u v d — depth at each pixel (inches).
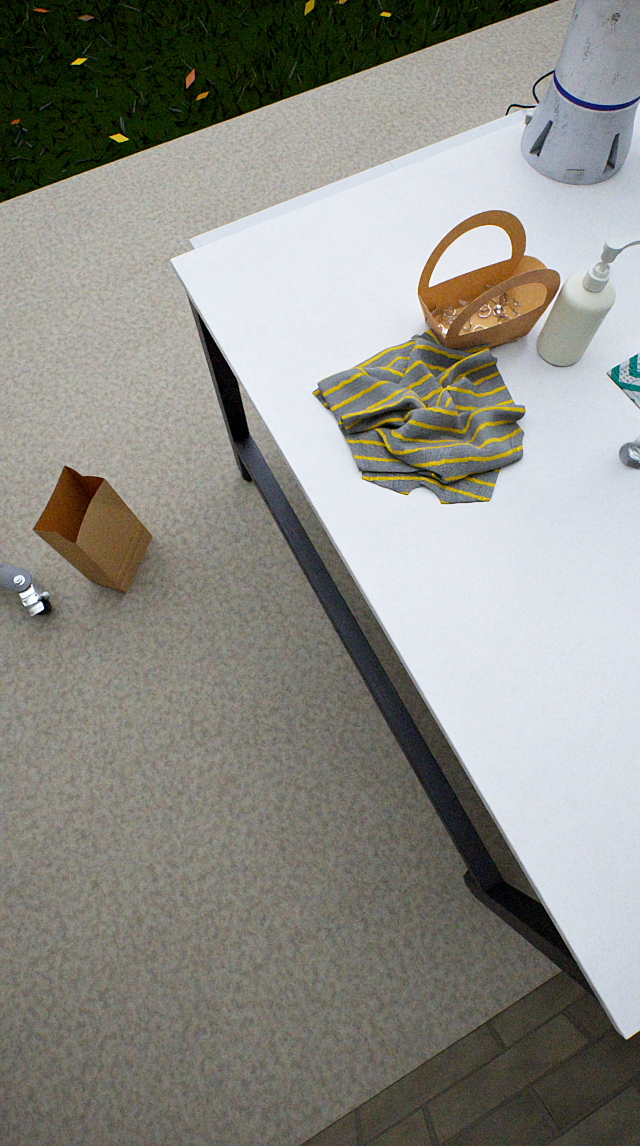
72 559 53.74
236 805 54.11
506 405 32.98
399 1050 47.61
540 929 32.82
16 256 77.17
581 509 32.29
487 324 36.48
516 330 34.89
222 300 37.48
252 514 64.08
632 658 29.48
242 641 59.34
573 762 27.83
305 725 56.51
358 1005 48.70
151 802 54.24
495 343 35.33
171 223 78.89
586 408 34.50
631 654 29.55
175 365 70.89
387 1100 44.92
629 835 26.72
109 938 50.49
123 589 59.91
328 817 53.71
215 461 66.35
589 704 28.73
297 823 53.55
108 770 55.22
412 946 50.13
